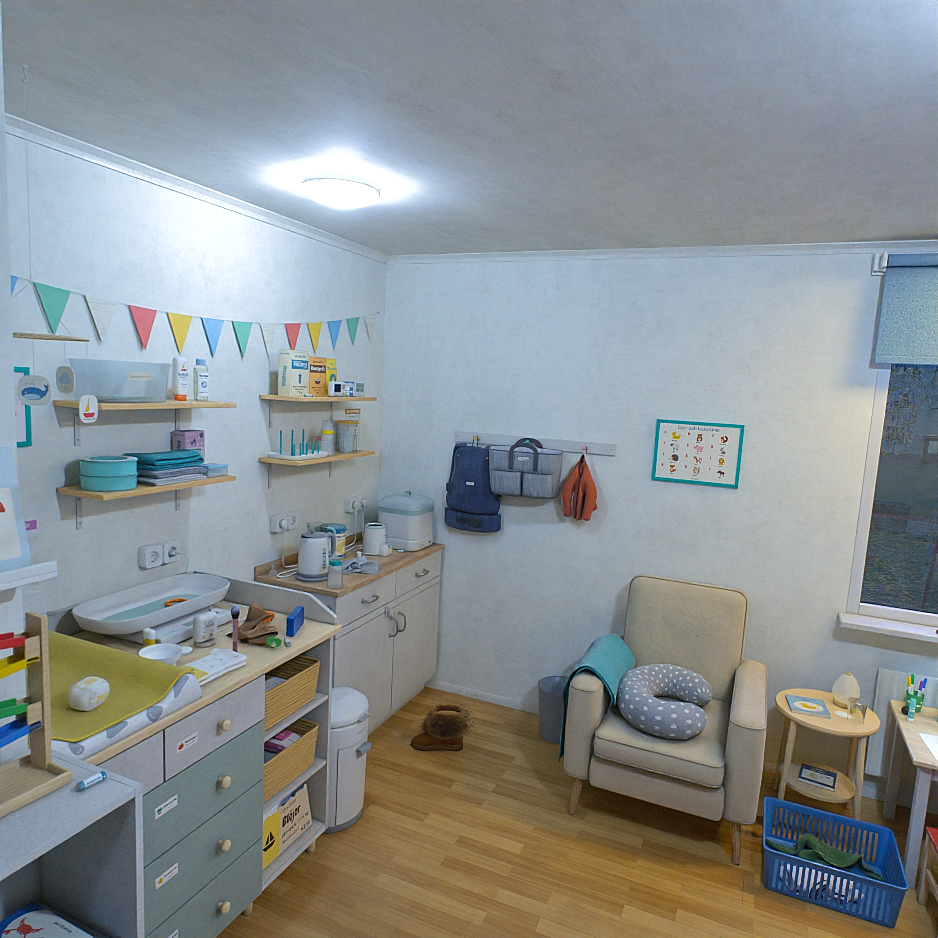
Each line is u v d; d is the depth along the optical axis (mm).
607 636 3255
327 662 2524
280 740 2488
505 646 3843
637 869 2613
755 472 3225
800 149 1877
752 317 3162
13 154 1983
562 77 1514
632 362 3402
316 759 2571
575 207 2607
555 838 2767
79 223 2188
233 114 1837
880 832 2677
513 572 3777
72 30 1416
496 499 3714
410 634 3656
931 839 2431
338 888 2437
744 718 2598
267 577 3107
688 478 3340
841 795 2857
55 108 1861
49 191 2090
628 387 3422
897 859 2506
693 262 3240
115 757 1664
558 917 2357
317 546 3066
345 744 2686
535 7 1239
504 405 3698
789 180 2150
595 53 1398
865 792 3168
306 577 3071
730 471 3259
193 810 1927
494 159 2095
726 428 3245
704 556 3358
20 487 2101
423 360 3866
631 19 1262
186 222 2576
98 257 2261
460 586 3919
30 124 1979
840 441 3069
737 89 1529
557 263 3502
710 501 3320
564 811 2946
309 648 2339
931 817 3040
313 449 3173
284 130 1938
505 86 1576
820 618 3176
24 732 1223
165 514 2626
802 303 3074
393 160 2156
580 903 2426
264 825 2320
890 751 3066
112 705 1750
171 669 1875
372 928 2269
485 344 3706
